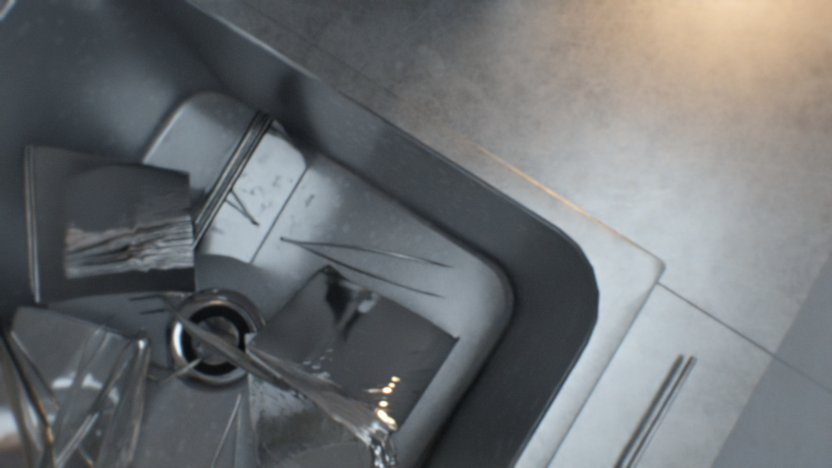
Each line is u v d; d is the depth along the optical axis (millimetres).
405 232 520
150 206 460
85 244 413
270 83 396
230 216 419
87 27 388
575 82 327
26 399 453
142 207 454
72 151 414
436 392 508
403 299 515
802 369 1202
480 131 324
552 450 307
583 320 331
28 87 373
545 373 343
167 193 474
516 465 306
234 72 431
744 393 311
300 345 440
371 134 363
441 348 455
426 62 327
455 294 516
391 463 477
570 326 349
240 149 398
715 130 325
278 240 519
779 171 323
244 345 510
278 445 455
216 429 503
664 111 326
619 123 325
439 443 490
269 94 430
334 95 332
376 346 441
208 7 328
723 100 326
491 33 329
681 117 325
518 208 323
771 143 324
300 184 524
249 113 529
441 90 326
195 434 503
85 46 396
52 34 367
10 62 351
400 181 440
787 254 318
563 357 331
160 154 526
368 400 413
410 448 503
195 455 501
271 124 401
